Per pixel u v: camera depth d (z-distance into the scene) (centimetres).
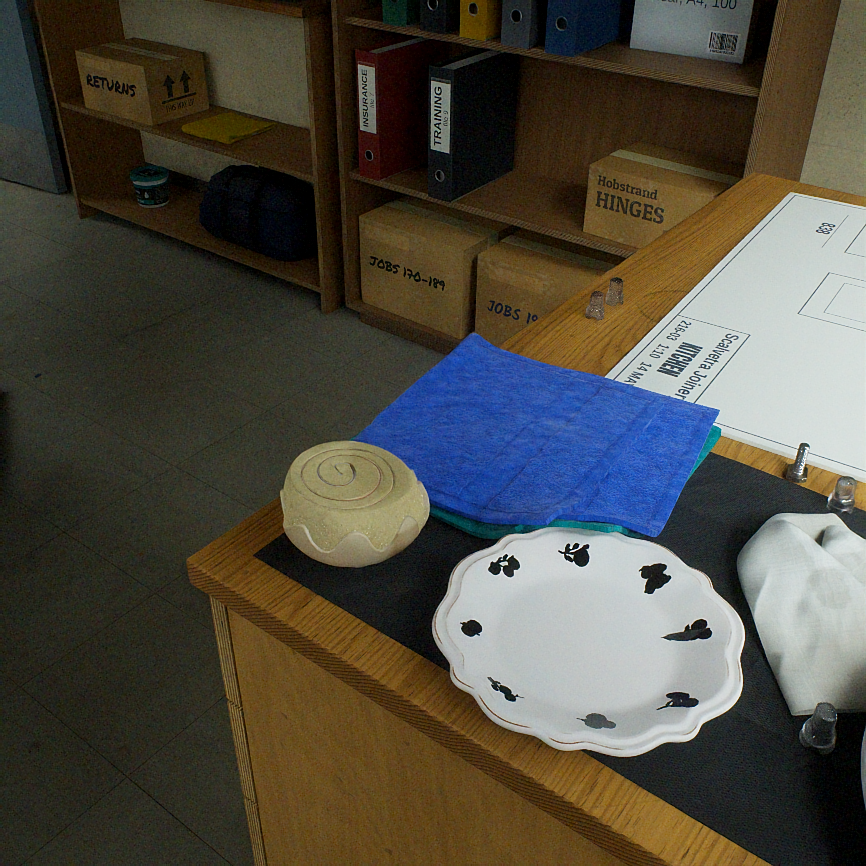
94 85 310.7
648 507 70.7
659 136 228.6
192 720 163.8
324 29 245.6
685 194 201.8
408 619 62.4
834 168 207.9
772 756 53.7
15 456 226.9
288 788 76.4
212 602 70.3
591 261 238.2
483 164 243.2
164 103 302.8
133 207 336.4
